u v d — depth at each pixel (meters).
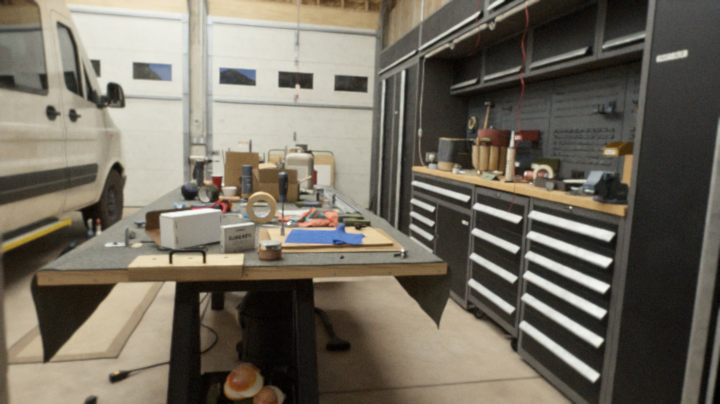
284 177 1.627
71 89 6.899
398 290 3.651
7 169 3.056
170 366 1.479
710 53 1.440
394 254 1.474
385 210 5.405
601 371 1.897
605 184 1.856
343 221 1.991
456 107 4.385
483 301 2.942
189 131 7.266
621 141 2.487
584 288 2.007
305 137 7.674
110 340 2.565
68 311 1.446
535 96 3.297
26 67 3.642
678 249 1.547
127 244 1.500
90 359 2.346
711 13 1.437
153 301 3.209
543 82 3.203
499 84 3.494
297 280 1.593
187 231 1.465
